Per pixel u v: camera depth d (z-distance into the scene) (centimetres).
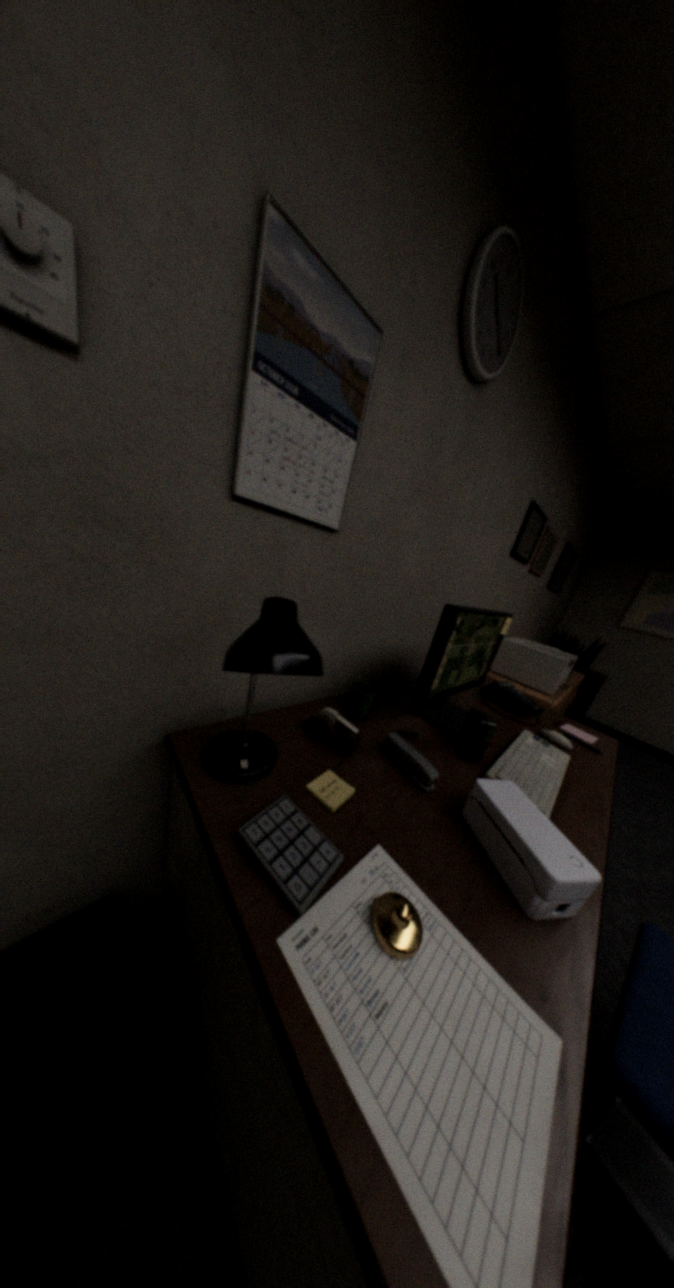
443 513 107.0
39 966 58.5
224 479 55.1
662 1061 52.2
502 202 72.8
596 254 99.1
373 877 44.4
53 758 53.8
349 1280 24.1
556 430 144.5
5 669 45.0
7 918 59.1
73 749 55.4
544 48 64.8
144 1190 52.5
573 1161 25.3
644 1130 37.5
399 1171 23.0
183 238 40.4
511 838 48.8
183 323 43.5
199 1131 58.7
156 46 33.5
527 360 105.6
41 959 58.4
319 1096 25.4
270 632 34.8
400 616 114.2
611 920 121.2
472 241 71.3
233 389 50.7
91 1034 66.2
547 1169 24.7
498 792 56.7
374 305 61.4
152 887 82.0
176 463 49.3
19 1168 51.6
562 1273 20.9
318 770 63.6
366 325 60.9
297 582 75.3
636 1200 32.5
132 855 73.4
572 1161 25.3
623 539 308.9
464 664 94.8
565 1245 21.9
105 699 55.8
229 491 56.4
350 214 52.3
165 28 33.5
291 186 45.7
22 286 32.5
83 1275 45.7
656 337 121.6
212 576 60.4
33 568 42.8
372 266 58.2
